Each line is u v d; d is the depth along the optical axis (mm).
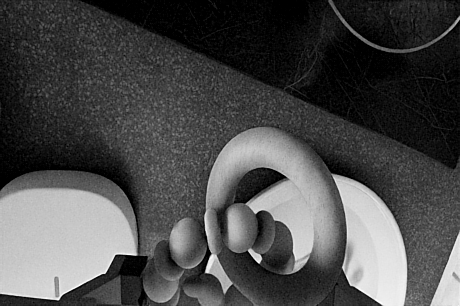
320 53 331
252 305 185
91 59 301
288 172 140
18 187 280
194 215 348
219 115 331
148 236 344
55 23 290
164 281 157
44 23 288
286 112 343
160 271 152
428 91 360
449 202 402
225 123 334
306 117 348
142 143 324
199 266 360
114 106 312
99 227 292
